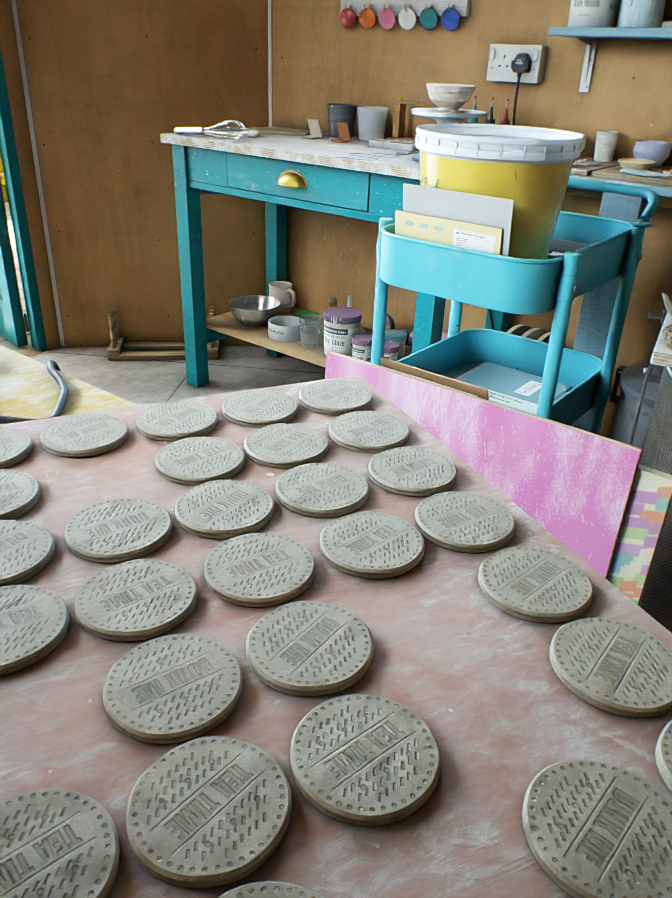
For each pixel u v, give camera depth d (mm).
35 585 402
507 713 335
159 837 270
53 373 684
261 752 304
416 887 263
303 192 1988
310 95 2427
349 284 2597
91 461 524
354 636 367
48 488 490
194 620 382
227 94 2517
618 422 1857
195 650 354
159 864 261
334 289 2647
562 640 370
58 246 2687
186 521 451
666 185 1601
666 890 260
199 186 2226
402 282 1297
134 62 2443
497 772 307
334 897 259
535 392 1580
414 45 2147
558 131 1292
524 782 303
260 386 2591
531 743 320
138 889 259
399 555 428
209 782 291
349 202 1907
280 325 2450
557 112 1965
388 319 2375
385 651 367
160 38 2419
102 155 2563
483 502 481
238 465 515
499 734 324
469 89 1743
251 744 308
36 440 548
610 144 1828
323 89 2388
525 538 458
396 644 371
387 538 442
